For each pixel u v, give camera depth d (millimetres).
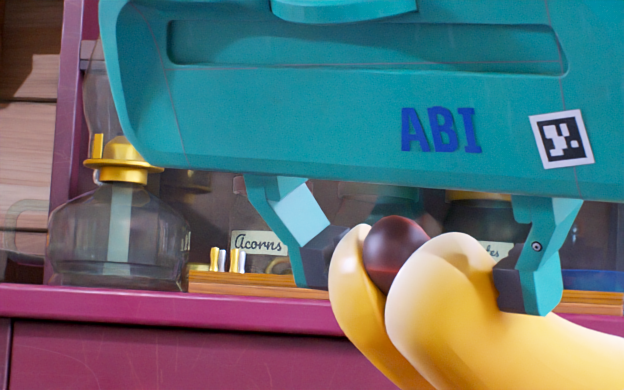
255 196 562
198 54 542
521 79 476
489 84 482
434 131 500
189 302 1273
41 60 1782
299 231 564
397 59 500
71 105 1454
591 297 1246
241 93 536
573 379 564
